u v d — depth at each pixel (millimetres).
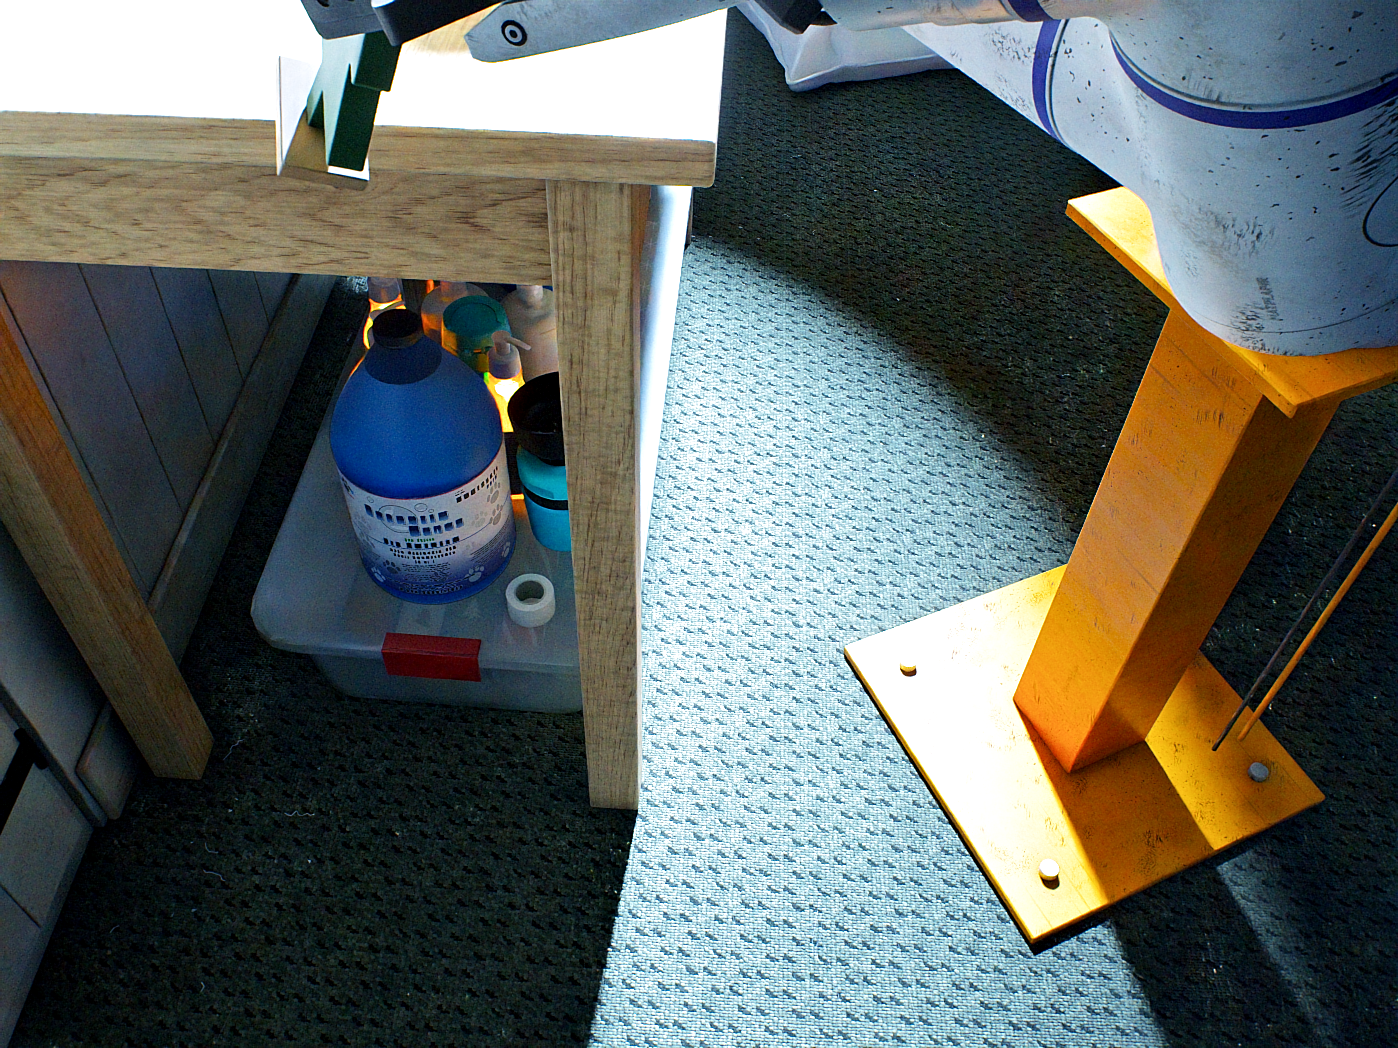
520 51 356
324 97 454
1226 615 1363
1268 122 309
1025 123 2068
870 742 1240
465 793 1188
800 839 1166
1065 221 1874
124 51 647
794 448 1522
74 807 1110
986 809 1179
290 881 1121
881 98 2108
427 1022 1039
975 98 2119
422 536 1059
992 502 1470
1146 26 303
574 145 604
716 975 1075
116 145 616
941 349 1658
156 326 1201
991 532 1437
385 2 337
